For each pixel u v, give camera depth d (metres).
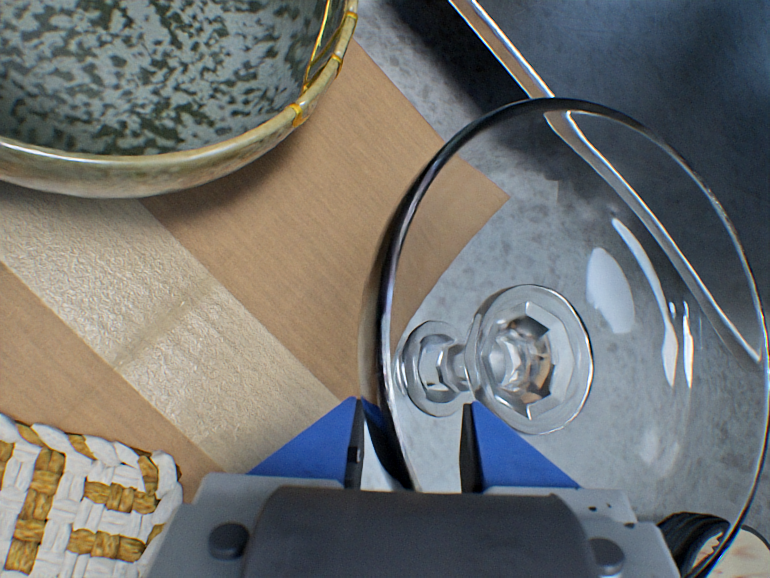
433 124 0.287
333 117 0.258
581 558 0.063
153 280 0.213
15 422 0.179
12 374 0.187
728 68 0.322
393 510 0.070
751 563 0.265
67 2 0.202
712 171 0.295
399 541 0.065
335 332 0.240
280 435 0.223
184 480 0.205
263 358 0.225
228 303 0.223
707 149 0.297
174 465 0.196
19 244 0.195
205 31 0.223
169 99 0.212
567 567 0.062
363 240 0.253
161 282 0.214
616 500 0.106
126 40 0.209
